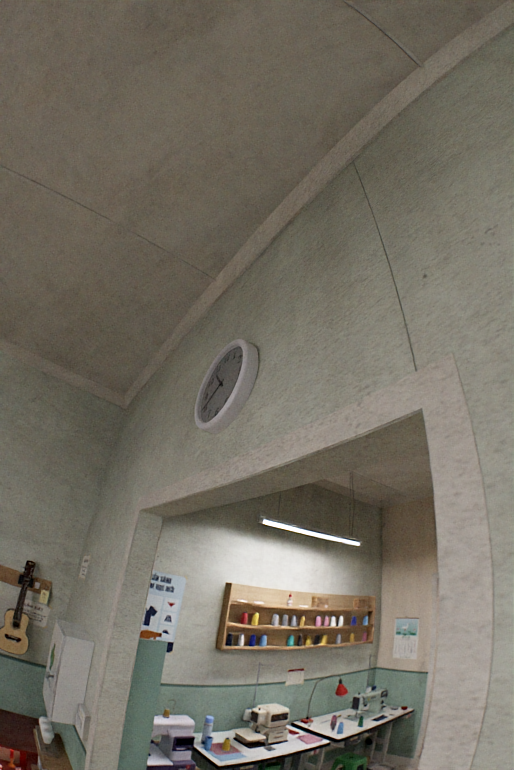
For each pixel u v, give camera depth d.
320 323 0.694
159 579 2.148
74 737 0.816
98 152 1.029
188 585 2.243
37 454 2.036
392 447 0.487
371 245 0.643
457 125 0.512
